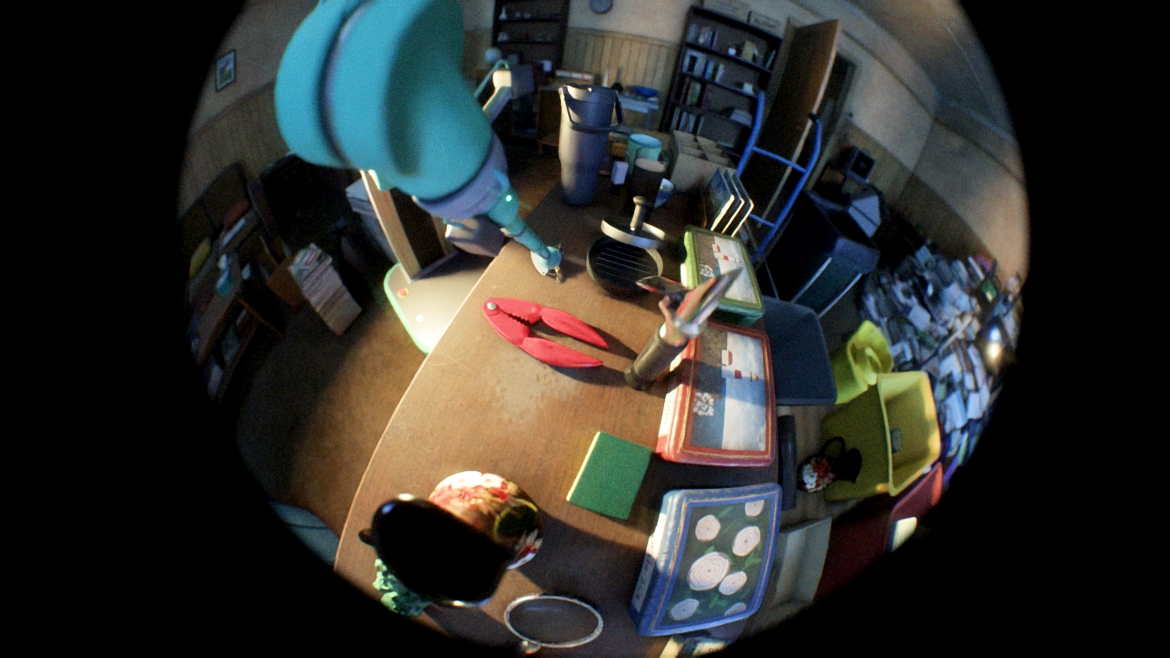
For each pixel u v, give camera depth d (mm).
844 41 1296
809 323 782
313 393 481
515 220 224
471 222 163
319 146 52
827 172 2264
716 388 213
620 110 406
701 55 1827
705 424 183
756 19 1426
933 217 1263
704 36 1711
